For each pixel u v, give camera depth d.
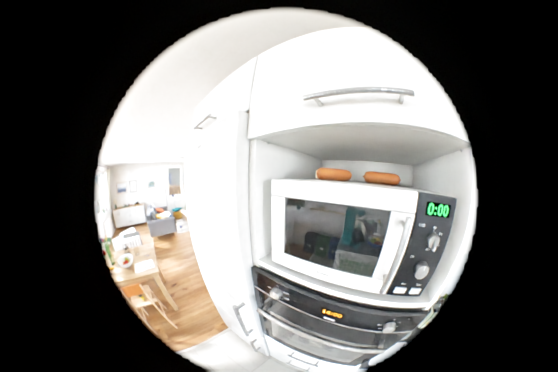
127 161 2.127
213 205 0.441
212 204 0.445
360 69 0.159
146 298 0.538
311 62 0.211
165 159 3.552
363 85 0.168
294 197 0.326
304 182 0.306
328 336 0.268
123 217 2.278
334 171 0.360
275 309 0.386
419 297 0.153
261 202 0.412
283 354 0.475
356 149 0.413
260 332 0.494
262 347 0.544
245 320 0.515
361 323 0.209
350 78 0.178
